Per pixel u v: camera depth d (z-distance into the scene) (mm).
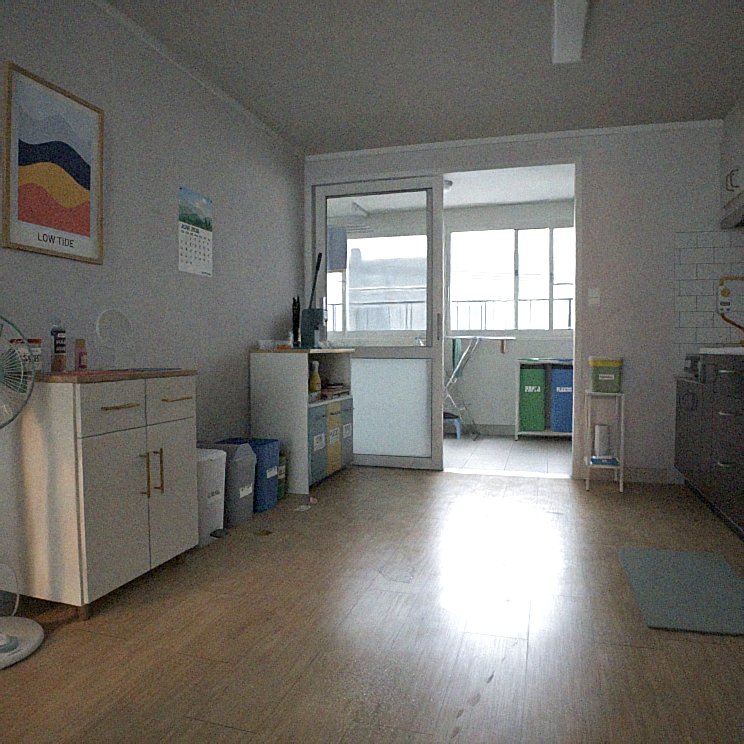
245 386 3447
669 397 3588
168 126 2688
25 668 1471
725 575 2088
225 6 2315
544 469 4082
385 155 4057
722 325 3473
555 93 3140
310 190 4223
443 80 3005
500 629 1729
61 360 1982
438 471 4035
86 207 2200
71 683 1412
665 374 3590
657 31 2469
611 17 2375
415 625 1760
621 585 2040
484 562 2291
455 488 3536
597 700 1353
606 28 2463
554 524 2785
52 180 2035
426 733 1244
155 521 2024
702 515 2889
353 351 4097
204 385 3027
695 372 3245
